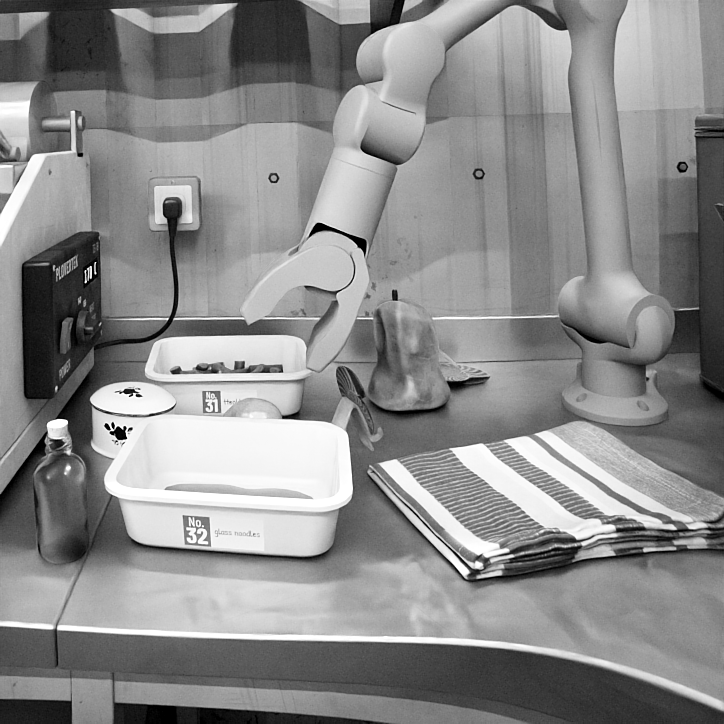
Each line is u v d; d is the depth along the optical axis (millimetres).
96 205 941
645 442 610
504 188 889
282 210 915
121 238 945
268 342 832
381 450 636
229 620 408
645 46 879
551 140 919
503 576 435
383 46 627
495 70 893
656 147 871
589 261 702
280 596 430
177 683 424
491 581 431
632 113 888
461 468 571
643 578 434
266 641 391
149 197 886
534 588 423
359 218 623
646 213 877
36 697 433
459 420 693
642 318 642
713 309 706
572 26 687
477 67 896
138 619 411
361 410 632
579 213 913
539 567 438
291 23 919
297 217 913
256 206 919
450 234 896
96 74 945
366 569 454
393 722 411
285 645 390
